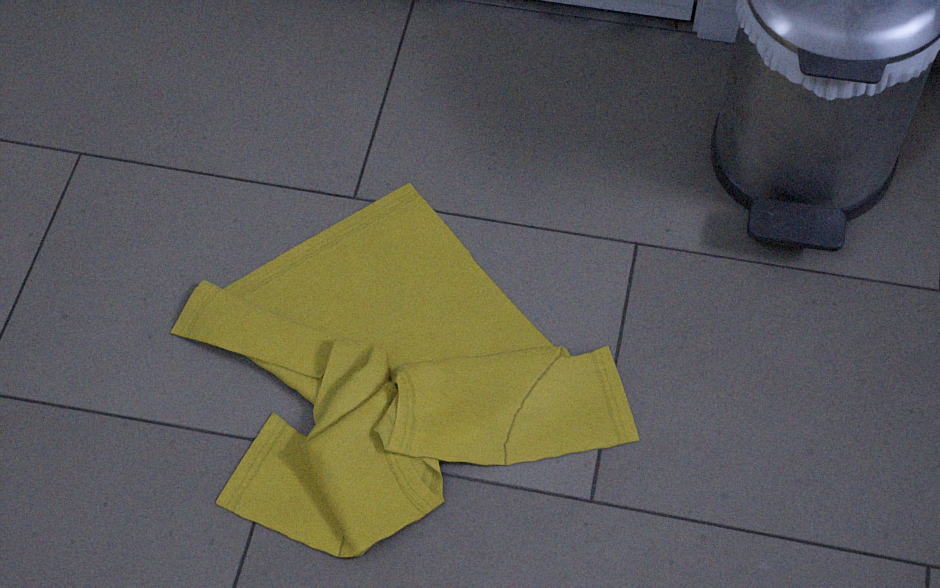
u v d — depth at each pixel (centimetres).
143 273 163.5
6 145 173.1
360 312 160.2
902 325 158.7
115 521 148.0
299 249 164.7
